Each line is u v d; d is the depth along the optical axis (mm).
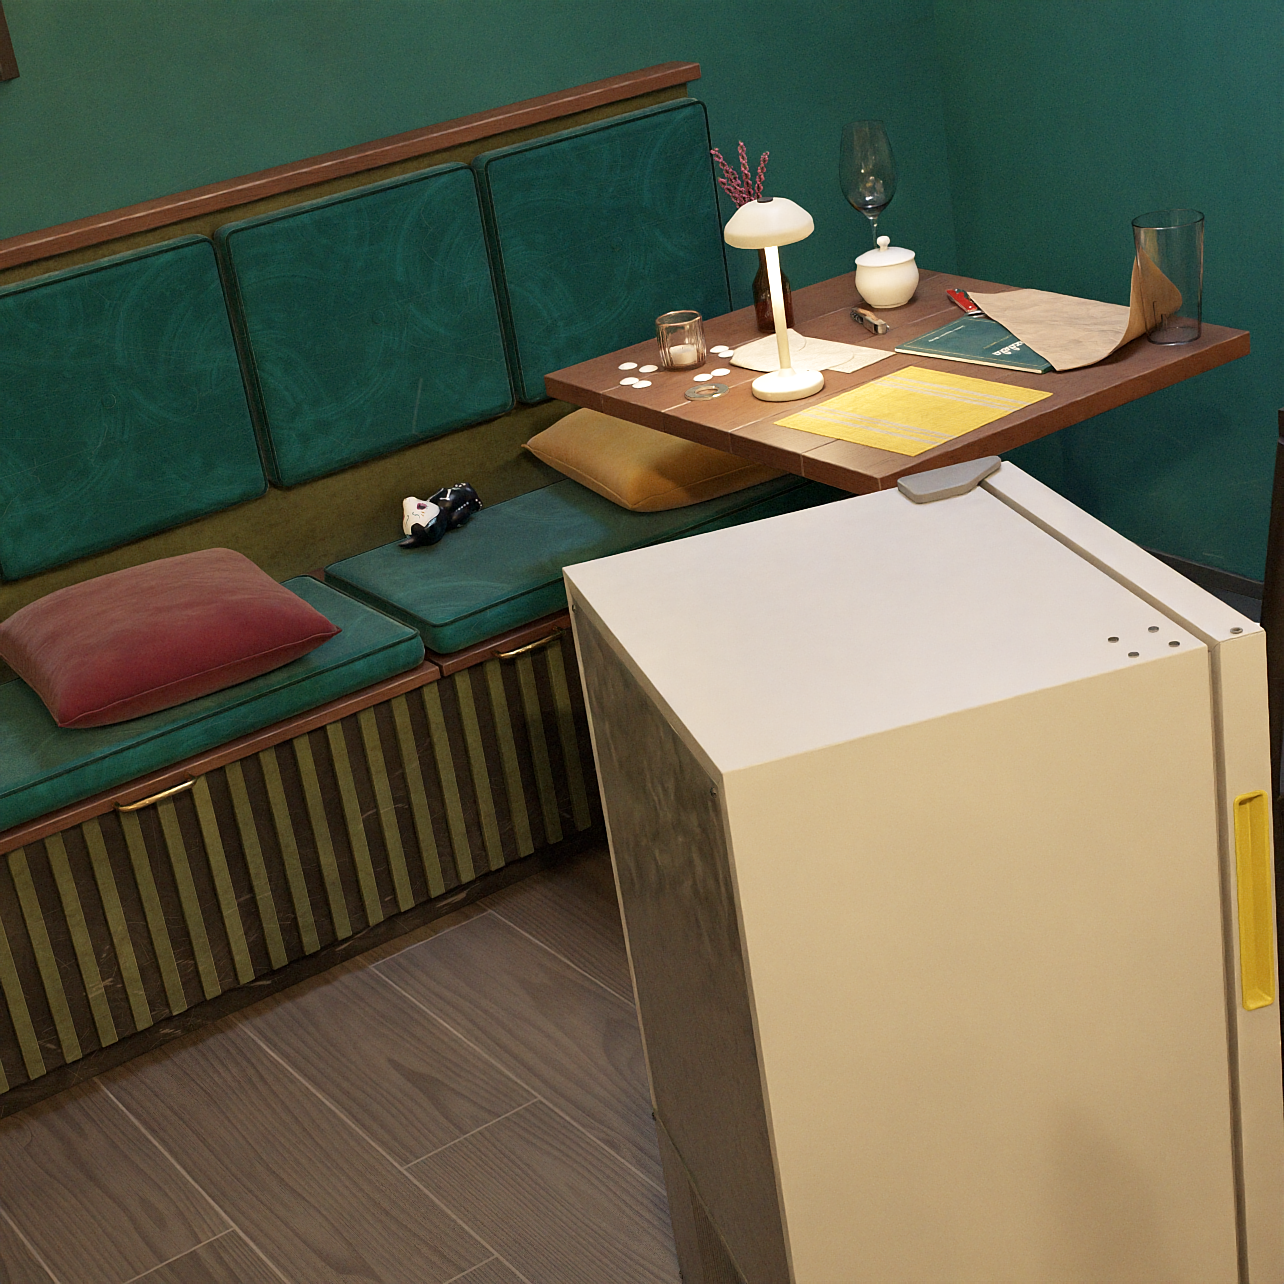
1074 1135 1924
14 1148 2927
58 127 3158
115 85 3188
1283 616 2258
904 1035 1838
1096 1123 1926
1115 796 1814
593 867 3382
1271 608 2257
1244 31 3430
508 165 3468
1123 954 1871
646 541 3284
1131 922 1862
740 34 3757
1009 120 3911
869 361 2940
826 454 2648
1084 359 2811
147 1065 3062
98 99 3180
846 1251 1899
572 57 3589
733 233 2776
